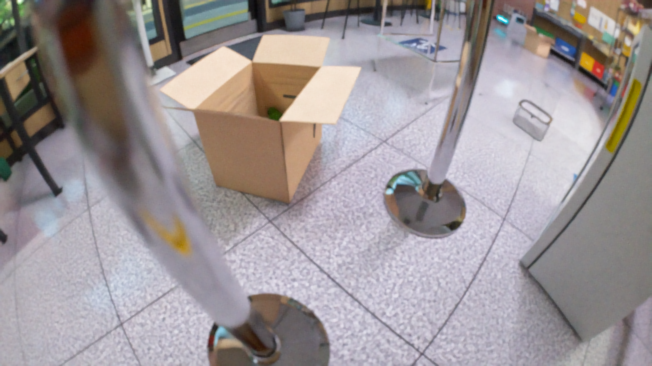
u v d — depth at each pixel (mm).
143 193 150
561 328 526
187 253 204
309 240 837
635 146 266
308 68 990
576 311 493
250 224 879
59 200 939
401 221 858
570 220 519
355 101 1424
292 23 2418
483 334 585
